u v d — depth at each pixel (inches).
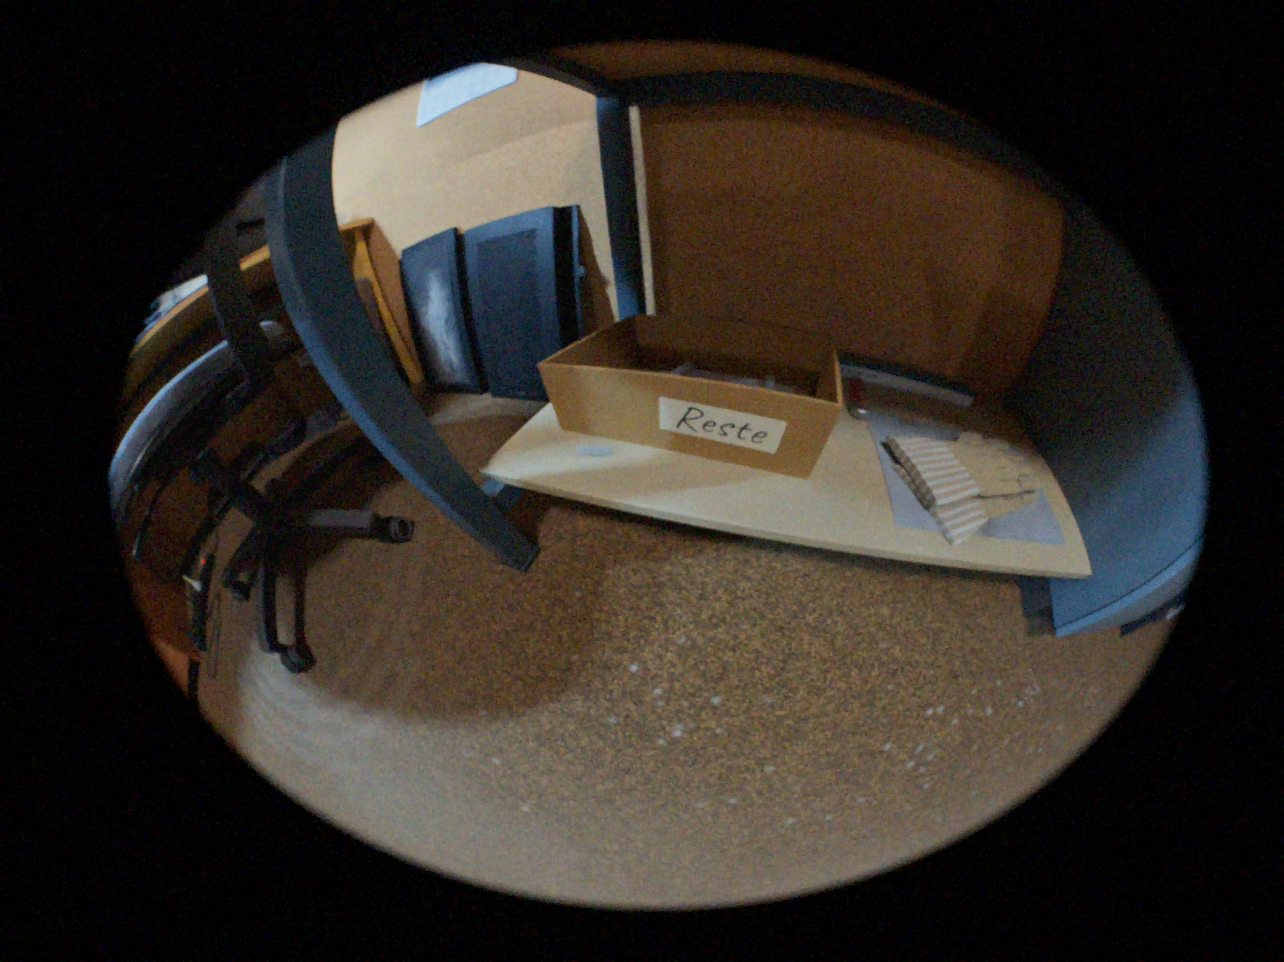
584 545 16.70
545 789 6.45
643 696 10.65
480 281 20.25
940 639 10.64
